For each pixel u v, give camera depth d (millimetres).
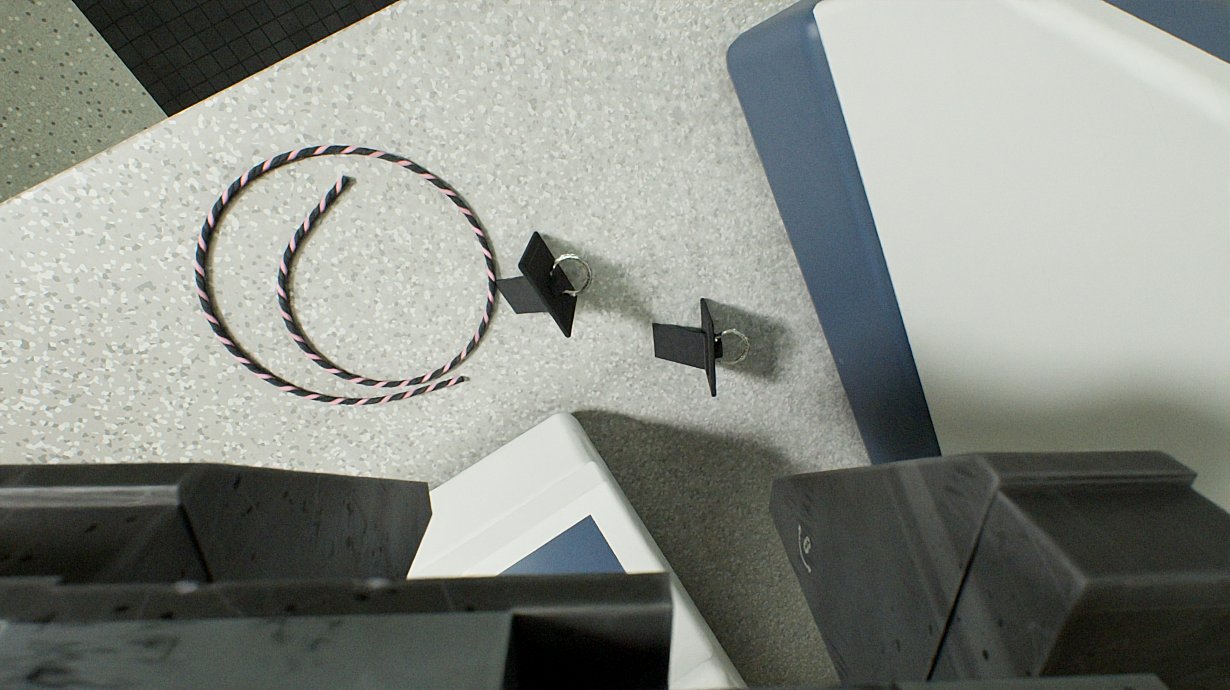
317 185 273
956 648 77
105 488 63
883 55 200
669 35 302
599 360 347
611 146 310
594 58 294
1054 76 153
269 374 292
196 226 263
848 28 207
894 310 285
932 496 82
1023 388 230
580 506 253
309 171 270
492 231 304
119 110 937
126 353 270
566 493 260
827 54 225
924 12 177
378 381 307
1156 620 59
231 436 295
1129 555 60
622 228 326
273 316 284
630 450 373
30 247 247
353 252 287
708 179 333
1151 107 137
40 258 249
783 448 413
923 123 201
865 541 103
